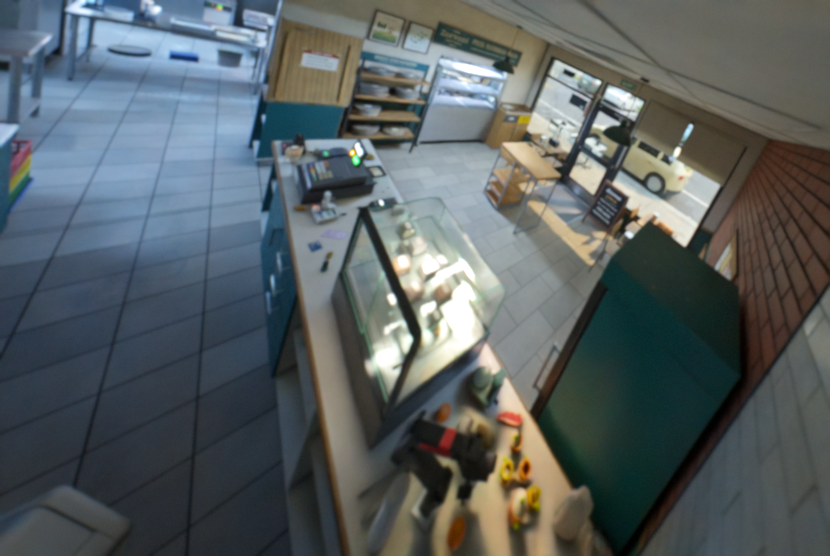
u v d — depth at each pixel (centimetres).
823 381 61.1
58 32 315.1
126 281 174.6
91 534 79.2
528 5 101.4
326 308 137.1
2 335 138.7
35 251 170.2
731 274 179.3
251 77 452.5
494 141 577.4
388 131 405.5
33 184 200.8
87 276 169.6
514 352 230.9
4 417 120.4
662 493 107.8
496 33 508.5
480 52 497.1
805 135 122.2
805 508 49.3
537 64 633.7
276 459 138.4
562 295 305.9
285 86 284.0
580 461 119.9
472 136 553.0
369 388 106.1
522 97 643.5
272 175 235.9
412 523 92.1
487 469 91.7
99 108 281.5
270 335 166.8
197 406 143.2
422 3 389.1
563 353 130.6
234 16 563.7
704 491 81.4
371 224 126.5
